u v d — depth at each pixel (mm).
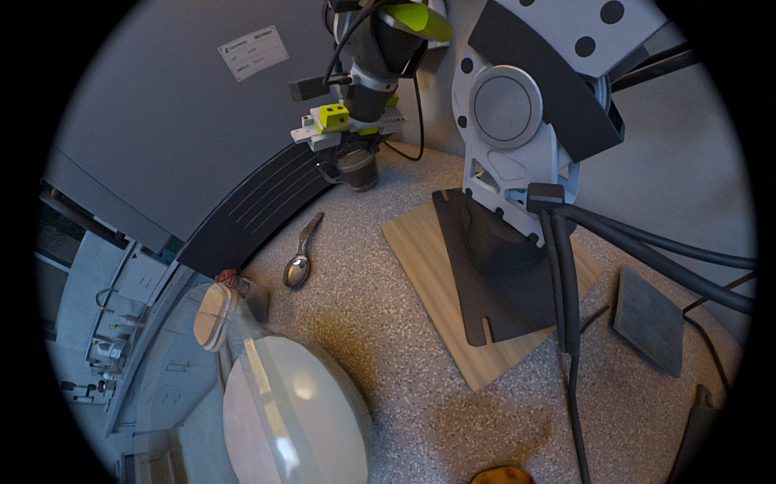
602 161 115
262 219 261
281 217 290
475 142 81
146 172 77
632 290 89
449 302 154
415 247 196
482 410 104
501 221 103
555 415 78
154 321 342
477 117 65
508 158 70
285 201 278
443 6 91
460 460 82
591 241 152
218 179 167
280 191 260
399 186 297
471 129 76
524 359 118
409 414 117
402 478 80
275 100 161
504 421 93
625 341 80
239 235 239
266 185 234
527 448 71
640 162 72
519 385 107
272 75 133
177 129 87
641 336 64
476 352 123
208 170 148
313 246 265
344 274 220
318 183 309
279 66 130
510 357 112
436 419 110
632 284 92
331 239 263
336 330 180
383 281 202
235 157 170
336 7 54
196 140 114
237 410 83
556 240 55
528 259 120
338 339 173
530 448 70
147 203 92
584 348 100
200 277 530
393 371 144
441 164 313
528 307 122
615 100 60
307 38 121
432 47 140
